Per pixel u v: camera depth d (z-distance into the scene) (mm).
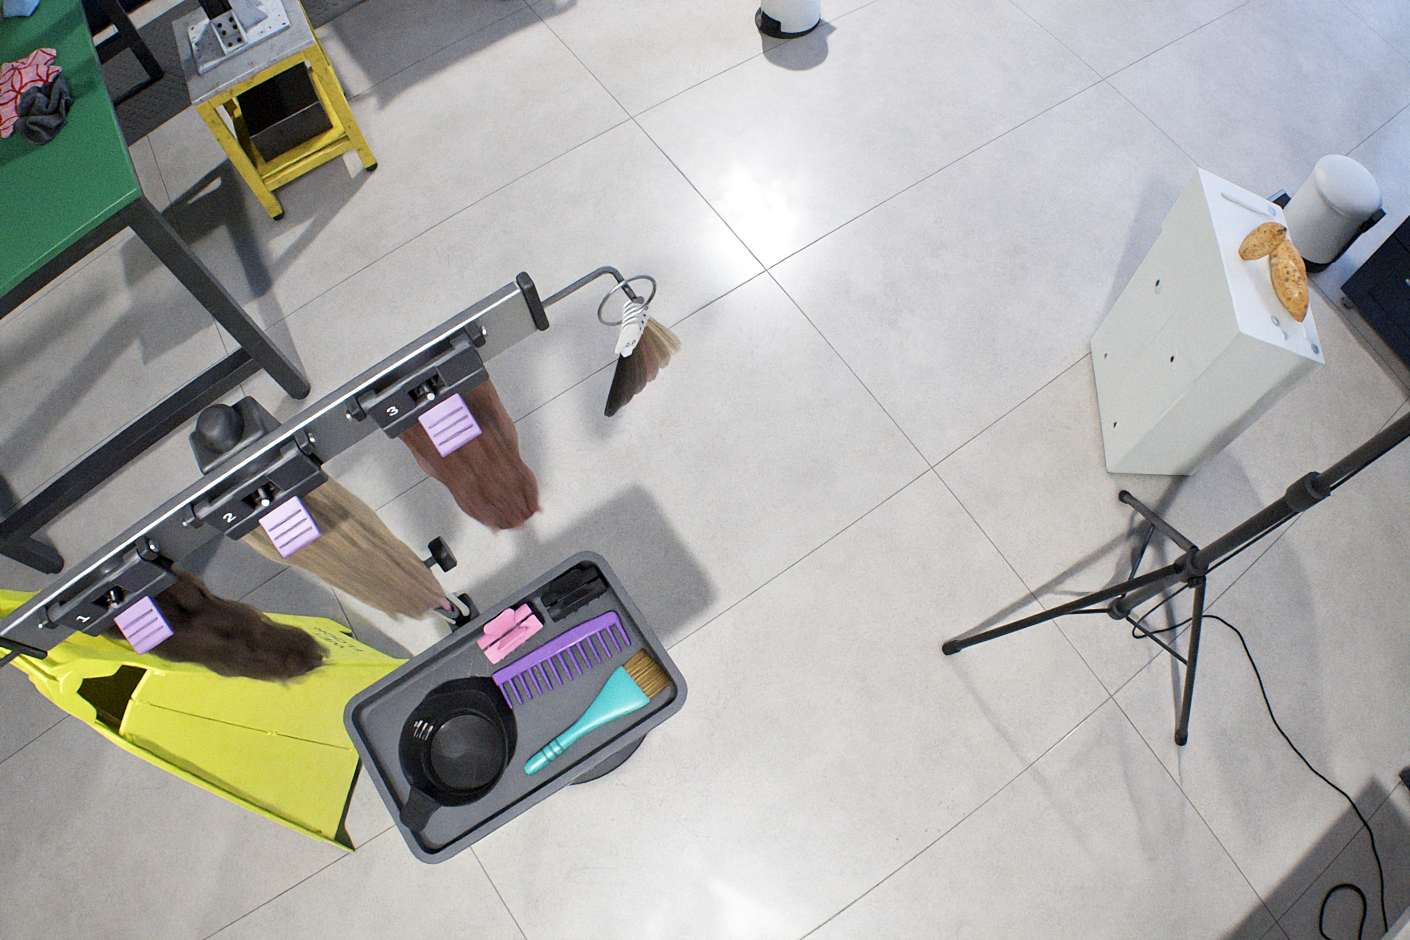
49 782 1630
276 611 1776
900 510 1814
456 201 2171
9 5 1468
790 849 1567
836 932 1503
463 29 2431
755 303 2017
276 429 555
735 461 1870
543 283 2061
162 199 2247
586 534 1821
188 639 647
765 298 2021
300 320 2056
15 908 1516
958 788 1595
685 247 2084
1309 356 1303
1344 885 1448
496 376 1971
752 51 2337
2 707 1696
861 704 1667
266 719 1215
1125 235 2063
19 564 1834
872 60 2311
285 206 2201
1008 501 1812
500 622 1022
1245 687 1631
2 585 1814
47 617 510
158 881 1552
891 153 2177
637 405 1929
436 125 2280
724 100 2266
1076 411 1885
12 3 1466
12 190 1290
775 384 1936
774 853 1565
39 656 547
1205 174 1381
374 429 609
